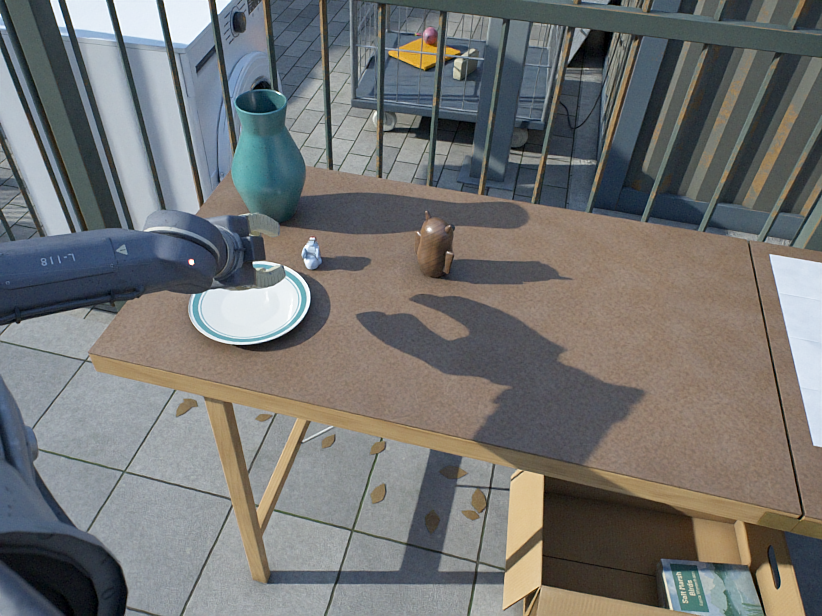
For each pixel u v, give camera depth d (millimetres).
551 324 1060
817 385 984
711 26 1063
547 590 1288
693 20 1064
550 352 1018
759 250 1207
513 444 897
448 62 3025
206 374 970
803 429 927
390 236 1209
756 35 1056
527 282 1130
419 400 946
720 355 1022
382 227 1227
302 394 949
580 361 1006
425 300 1092
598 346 1029
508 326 1055
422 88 2839
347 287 1110
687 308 1094
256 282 900
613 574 1529
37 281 654
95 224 1716
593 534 1597
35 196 1929
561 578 1519
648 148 2353
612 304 1097
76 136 1536
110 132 1725
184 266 724
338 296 1094
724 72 2128
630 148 2355
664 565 1480
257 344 1014
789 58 2054
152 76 1590
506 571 1468
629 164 2420
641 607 1268
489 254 1180
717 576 1465
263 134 1103
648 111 2273
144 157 1760
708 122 2247
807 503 845
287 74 3285
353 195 1297
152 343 1010
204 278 746
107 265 688
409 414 928
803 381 989
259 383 961
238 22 1757
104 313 2087
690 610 1411
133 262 703
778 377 993
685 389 973
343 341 1023
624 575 1527
